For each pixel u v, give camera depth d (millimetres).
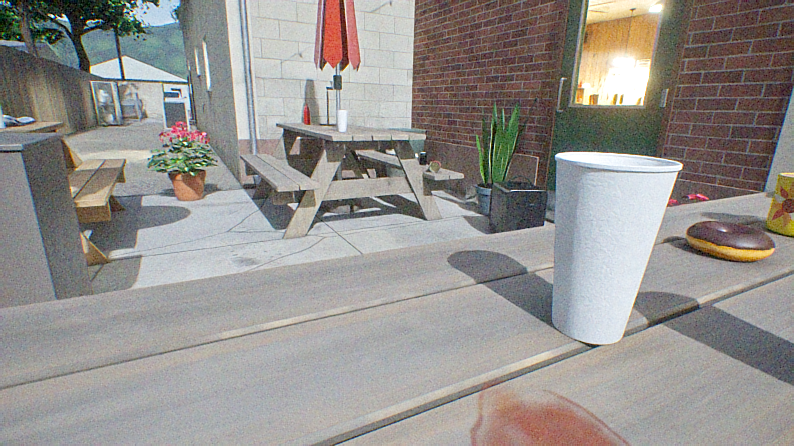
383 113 5246
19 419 255
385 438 248
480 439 249
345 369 312
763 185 2208
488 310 410
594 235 322
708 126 2405
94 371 302
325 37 3265
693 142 2486
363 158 4405
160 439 243
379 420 268
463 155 4508
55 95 9873
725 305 435
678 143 2561
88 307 394
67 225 1470
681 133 2539
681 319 403
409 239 2987
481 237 642
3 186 1137
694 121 2468
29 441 239
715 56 2334
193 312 390
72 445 237
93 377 295
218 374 302
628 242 316
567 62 3208
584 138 3152
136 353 327
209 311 393
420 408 283
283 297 425
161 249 2649
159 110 21896
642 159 363
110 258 2476
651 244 327
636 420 268
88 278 1658
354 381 299
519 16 3590
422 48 5021
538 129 3547
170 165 4047
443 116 4792
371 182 3177
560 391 294
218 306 403
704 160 2444
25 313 380
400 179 3297
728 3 2252
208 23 6058
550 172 3483
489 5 3904
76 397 275
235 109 4392
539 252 582
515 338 361
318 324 375
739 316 412
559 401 284
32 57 8578
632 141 2820
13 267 1194
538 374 313
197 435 247
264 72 4439
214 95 6575
